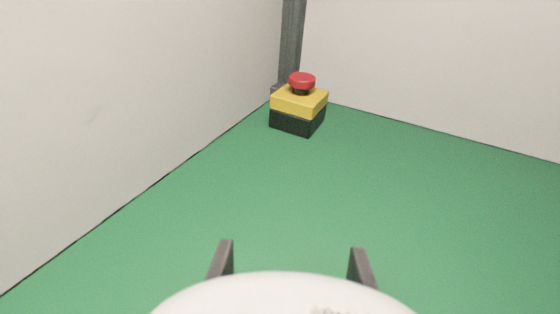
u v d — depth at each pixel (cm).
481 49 39.2
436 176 37.4
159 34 27.1
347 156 39.8
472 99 42.6
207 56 34.0
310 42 49.7
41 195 22.2
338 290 5.7
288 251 26.7
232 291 5.6
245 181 34.3
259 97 49.0
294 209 31.1
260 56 44.9
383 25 43.2
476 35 38.7
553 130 39.9
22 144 20.0
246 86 44.1
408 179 36.5
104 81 23.8
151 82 28.0
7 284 22.1
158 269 24.5
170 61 29.3
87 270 24.0
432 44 41.5
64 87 21.2
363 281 7.7
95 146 24.9
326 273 25.2
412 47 42.9
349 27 45.6
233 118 43.7
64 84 21.2
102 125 24.9
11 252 21.6
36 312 21.2
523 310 23.6
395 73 45.8
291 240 27.8
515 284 25.4
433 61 42.5
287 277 5.9
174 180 33.6
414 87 45.5
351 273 8.8
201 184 33.4
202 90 35.2
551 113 39.1
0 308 21.2
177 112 32.6
